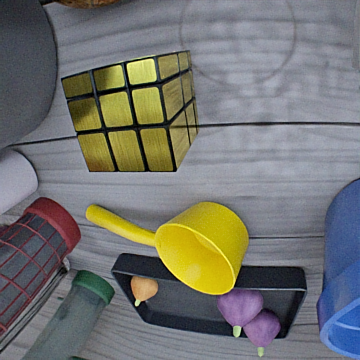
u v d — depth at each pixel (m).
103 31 0.135
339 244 0.130
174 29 0.131
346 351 0.124
